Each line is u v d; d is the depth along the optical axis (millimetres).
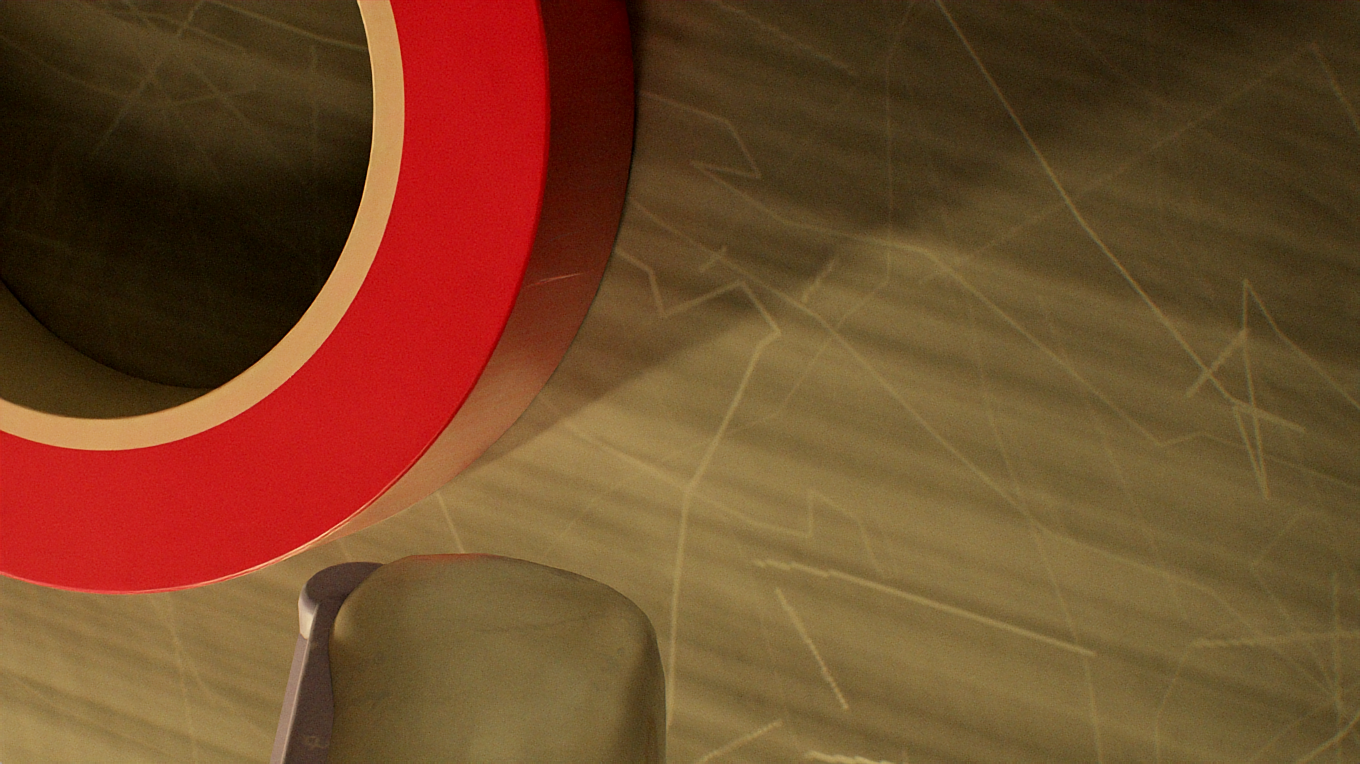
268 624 216
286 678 216
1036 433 194
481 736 109
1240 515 190
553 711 111
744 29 197
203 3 211
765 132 198
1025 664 196
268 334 213
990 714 197
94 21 214
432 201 190
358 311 193
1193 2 186
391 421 193
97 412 203
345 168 209
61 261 218
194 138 213
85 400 207
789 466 200
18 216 219
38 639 223
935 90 193
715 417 202
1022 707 196
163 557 201
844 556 200
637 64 200
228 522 199
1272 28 185
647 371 203
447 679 111
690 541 203
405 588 117
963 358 195
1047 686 196
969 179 193
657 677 116
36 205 218
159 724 220
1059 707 196
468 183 189
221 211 213
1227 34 186
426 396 192
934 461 197
